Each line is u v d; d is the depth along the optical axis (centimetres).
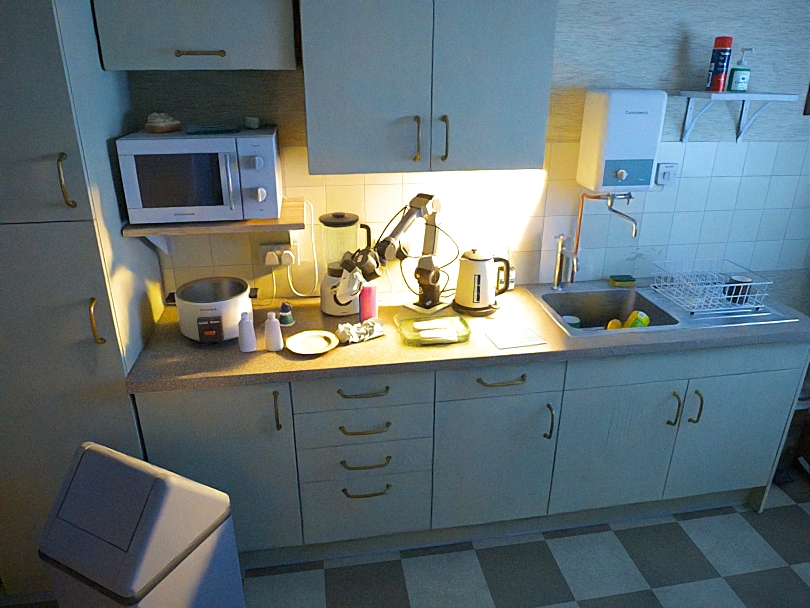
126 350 178.4
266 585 214.9
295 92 207.9
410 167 192.0
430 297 224.8
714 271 266.8
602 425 216.0
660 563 225.2
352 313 218.6
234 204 182.5
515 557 228.1
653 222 251.7
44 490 186.9
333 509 209.7
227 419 188.3
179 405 183.4
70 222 156.9
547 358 195.4
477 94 186.6
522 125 192.9
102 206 164.6
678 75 229.1
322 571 221.2
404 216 206.5
